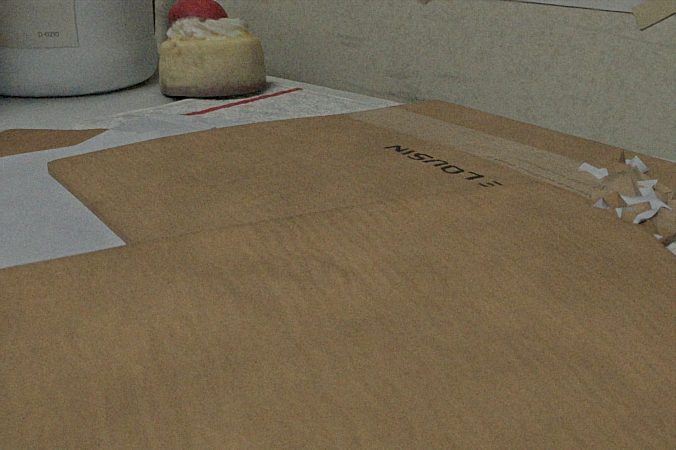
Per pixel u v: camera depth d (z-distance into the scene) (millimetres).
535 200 269
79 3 436
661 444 152
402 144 345
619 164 331
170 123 376
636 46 502
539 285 206
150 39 504
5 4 422
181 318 183
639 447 150
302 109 439
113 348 172
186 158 308
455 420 152
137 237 235
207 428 146
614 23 507
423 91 629
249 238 227
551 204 267
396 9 619
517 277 210
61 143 344
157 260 213
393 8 621
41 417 149
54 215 255
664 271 224
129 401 154
